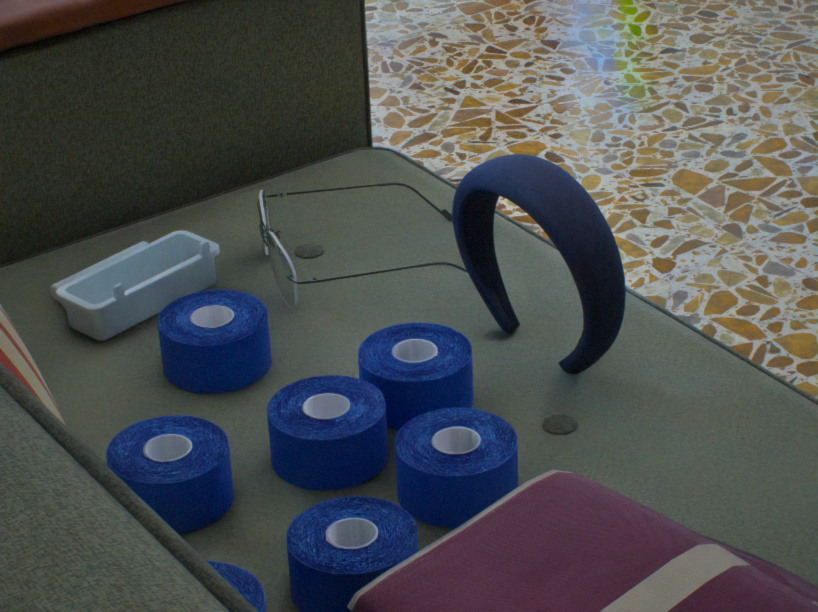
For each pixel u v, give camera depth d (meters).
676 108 2.781
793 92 2.811
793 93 2.808
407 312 1.430
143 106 1.568
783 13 3.059
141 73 1.556
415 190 1.542
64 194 1.559
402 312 1.430
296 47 1.629
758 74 2.869
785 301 2.318
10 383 0.520
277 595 1.159
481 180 1.325
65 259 1.519
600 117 2.766
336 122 1.681
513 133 2.734
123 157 1.576
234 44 1.594
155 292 1.432
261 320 1.354
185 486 1.198
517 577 1.003
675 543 1.008
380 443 1.253
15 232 1.547
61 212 1.564
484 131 2.743
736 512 1.209
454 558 1.025
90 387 1.361
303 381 1.285
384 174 1.621
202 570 0.449
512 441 1.217
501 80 2.887
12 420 0.500
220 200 1.595
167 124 1.587
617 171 2.622
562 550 1.015
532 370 1.357
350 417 1.248
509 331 1.396
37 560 0.442
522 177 1.298
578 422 1.300
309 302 1.448
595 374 1.349
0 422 0.498
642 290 2.353
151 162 1.593
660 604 0.972
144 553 0.451
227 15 1.579
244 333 1.341
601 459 1.263
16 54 1.491
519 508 1.052
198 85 1.590
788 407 1.305
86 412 1.334
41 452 0.487
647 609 0.970
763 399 1.314
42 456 0.485
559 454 1.270
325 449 1.231
